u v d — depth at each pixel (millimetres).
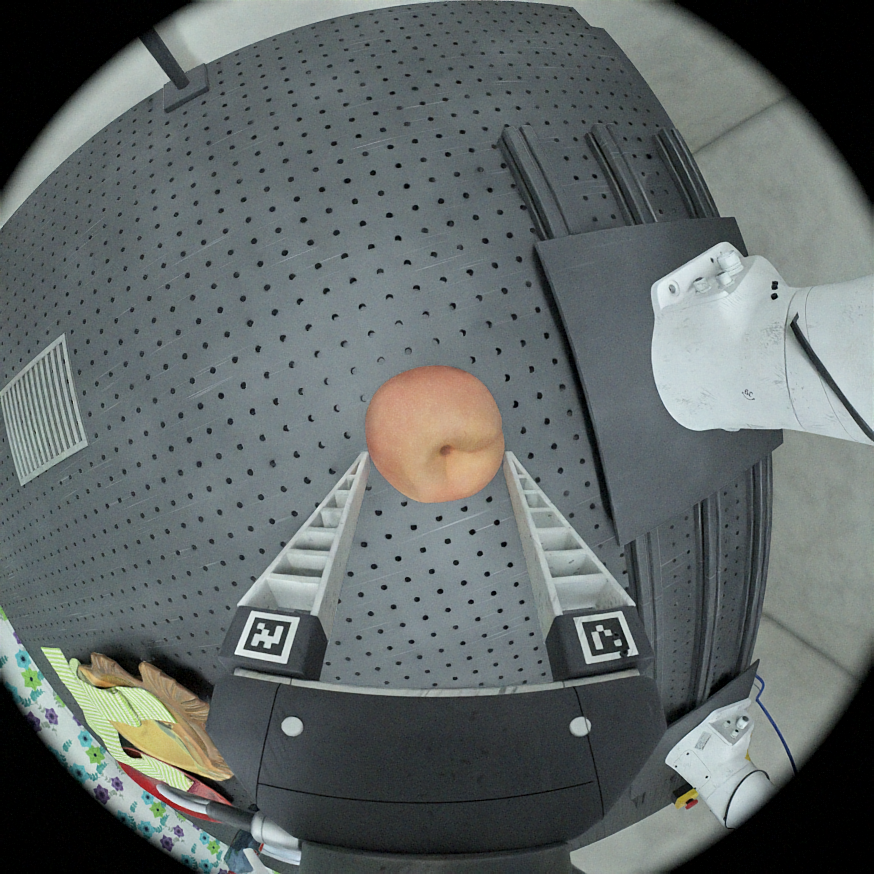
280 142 276
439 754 67
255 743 65
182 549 322
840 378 124
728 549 396
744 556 403
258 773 57
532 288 321
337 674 359
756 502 367
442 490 192
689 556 386
